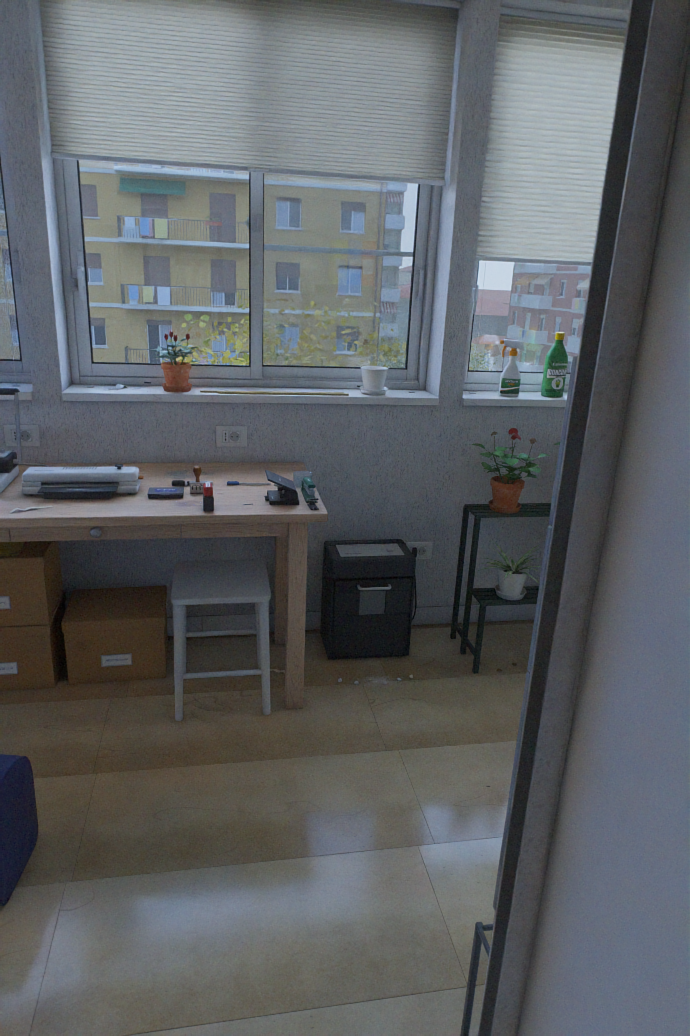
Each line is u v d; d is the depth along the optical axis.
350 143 2.517
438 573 3.037
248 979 1.505
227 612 2.923
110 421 2.588
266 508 2.190
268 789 2.063
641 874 0.526
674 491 0.480
